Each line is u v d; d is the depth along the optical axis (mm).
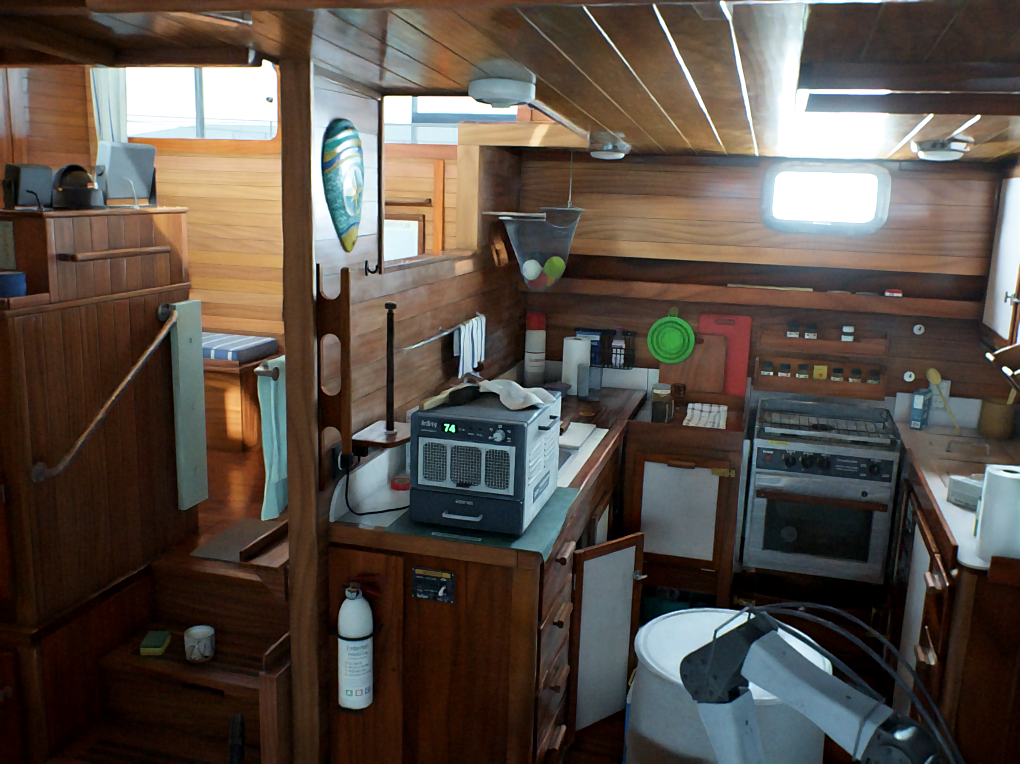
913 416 3769
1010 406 3634
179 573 3041
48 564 2654
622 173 3863
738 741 1213
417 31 1786
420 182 4256
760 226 3757
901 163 3557
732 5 1380
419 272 2946
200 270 4653
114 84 4511
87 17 1809
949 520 2739
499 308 3846
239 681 2753
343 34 1845
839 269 3859
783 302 3790
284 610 2972
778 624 1228
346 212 2361
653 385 3918
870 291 3843
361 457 2642
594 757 3113
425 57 2034
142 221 2915
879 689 3596
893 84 1852
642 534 3033
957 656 2476
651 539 3701
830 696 1121
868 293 3828
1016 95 2317
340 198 2326
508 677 2421
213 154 4510
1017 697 2452
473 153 3373
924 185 3567
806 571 3608
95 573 2849
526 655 2395
